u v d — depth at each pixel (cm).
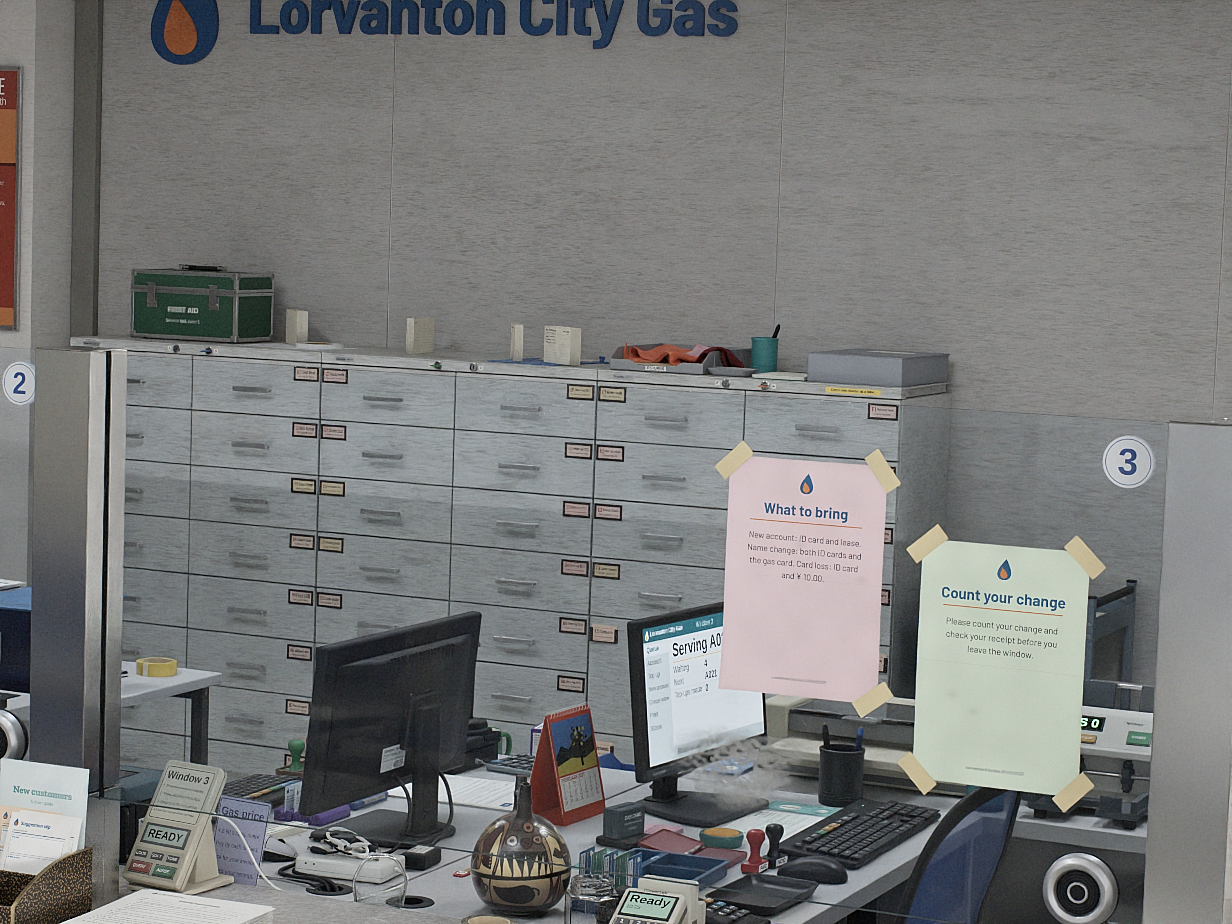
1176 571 323.2
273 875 430.9
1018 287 731.7
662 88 771.5
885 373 708.7
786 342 760.8
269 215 828.9
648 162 774.9
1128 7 714.2
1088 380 725.3
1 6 839.2
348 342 820.2
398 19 803.8
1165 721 324.9
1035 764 336.0
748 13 759.1
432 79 802.3
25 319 843.2
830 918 423.6
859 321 751.3
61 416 389.6
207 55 834.2
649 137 774.2
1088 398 725.6
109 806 398.3
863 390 708.5
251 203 831.3
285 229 826.9
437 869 438.5
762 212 761.3
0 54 840.5
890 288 746.9
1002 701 337.3
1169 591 323.7
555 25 784.3
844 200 750.8
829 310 754.8
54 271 851.2
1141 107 714.5
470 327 802.4
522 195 792.4
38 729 394.9
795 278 758.4
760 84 759.0
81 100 852.0
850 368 712.8
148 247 848.2
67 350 388.6
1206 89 707.1
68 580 390.9
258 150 829.0
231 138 832.8
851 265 751.2
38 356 390.6
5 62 839.9
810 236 755.7
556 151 786.8
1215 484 320.6
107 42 849.6
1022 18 726.3
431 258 806.4
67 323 859.0
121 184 850.9
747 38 759.7
